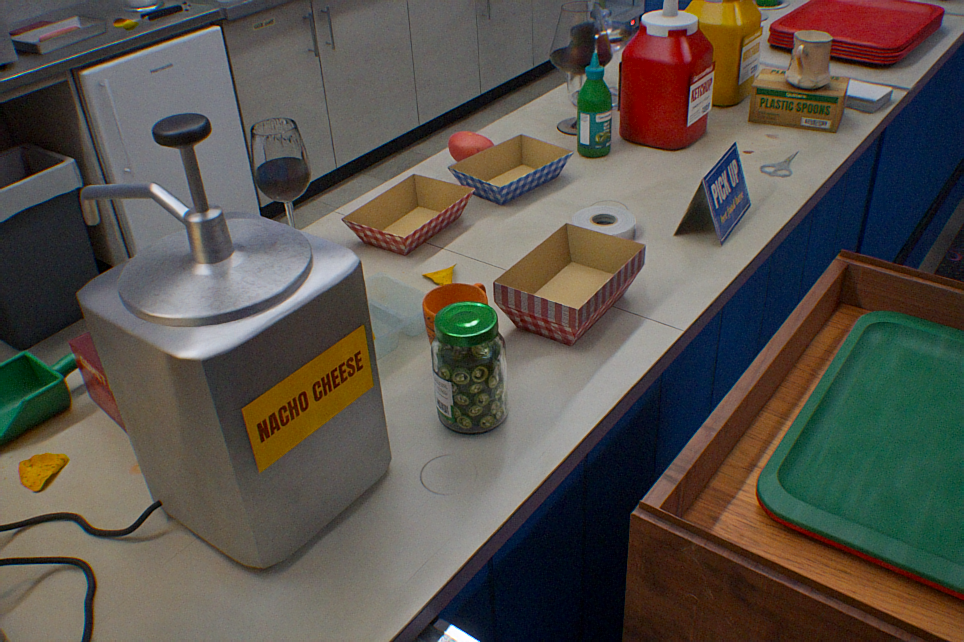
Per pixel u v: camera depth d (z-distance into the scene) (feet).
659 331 3.797
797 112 5.471
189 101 10.061
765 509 2.809
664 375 4.145
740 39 5.607
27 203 9.123
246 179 11.096
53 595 2.773
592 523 3.993
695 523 2.852
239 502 2.606
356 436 2.897
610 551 4.316
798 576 2.381
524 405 3.438
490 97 15.215
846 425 3.150
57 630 2.661
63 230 9.629
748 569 2.446
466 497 3.048
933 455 3.000
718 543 2.512
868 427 3.135
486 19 14.138
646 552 2.683
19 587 2.805
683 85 5.084
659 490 2.713
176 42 9.688
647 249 4.374
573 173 5.135
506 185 4.711
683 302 3.971
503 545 3.310
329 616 2.664
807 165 5.077
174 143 2.326
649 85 5.165
